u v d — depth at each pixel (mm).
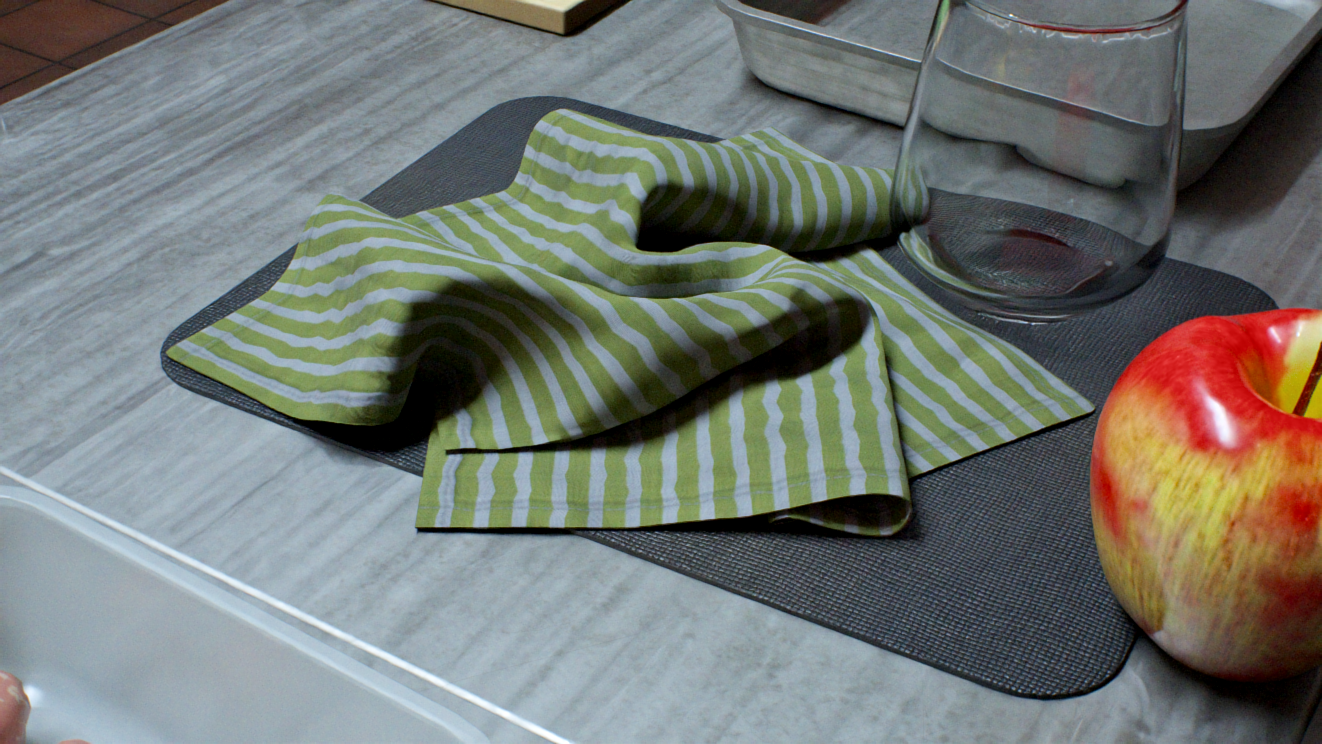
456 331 494
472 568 448
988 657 425
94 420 494
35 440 486
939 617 436
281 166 619
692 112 663
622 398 478
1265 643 393
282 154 626
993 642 429
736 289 529
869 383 495
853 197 571
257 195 601
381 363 475
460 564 449
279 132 639
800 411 483
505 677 417
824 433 472
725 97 674
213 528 458
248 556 449
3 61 2729
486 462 479
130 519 460
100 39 2805
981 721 410
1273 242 596
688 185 527
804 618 436
